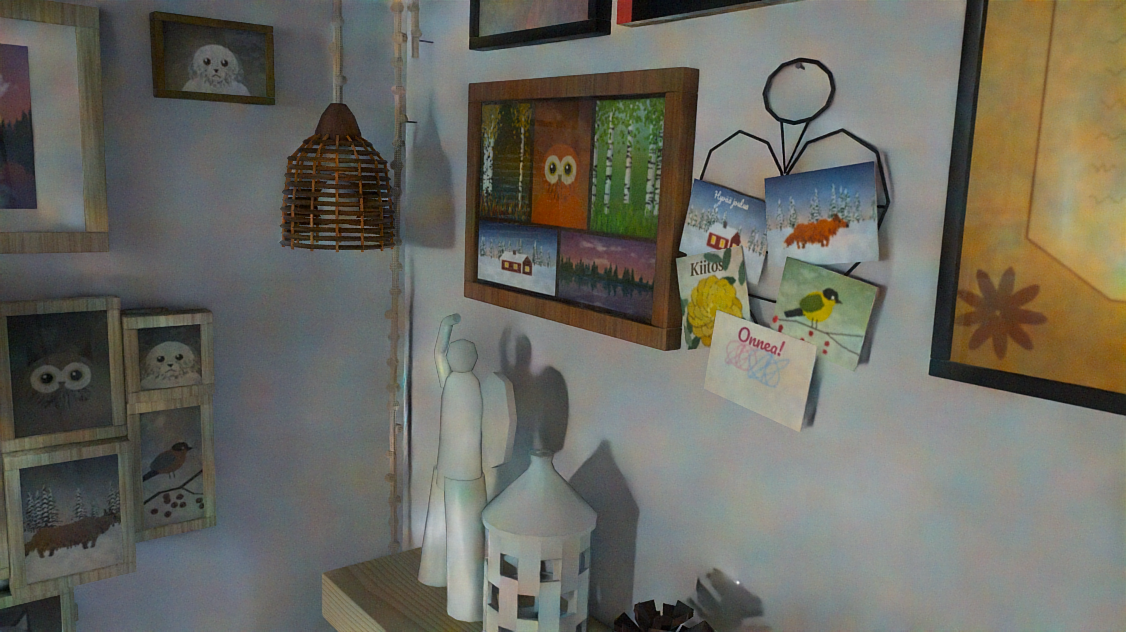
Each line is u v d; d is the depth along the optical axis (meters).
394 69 1.046
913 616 0.599
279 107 0.994
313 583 1.113
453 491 0.860
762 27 0.660
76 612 0.938
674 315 0.739
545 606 0.741
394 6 1.024
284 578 1.087
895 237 0.588
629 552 0.823
